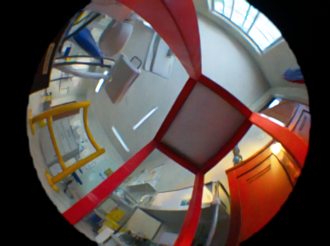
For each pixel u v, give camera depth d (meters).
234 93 1.879
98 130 3.819
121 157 4.007
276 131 0.127
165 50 0.514
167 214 0.458
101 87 3.377
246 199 0.194
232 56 1.621
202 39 1.744
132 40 2.356
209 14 1.162
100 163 2.104
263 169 0.243
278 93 0.910
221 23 1.224
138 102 2.860
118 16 0.153
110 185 0.200
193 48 0.113
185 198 0.505
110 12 0.107
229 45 1.539
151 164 2.863
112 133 3.767
